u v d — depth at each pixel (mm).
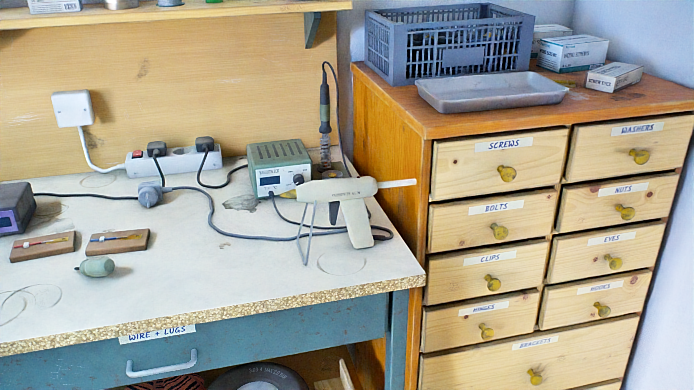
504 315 1156
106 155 1266
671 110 1022
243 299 845
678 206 1173
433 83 1074
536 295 1153
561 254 1120
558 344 1235
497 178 1002
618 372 1331
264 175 1103
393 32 1084
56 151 1235
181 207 1113
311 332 918
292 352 927
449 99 1044
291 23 1237
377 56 1210
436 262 1052
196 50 1214
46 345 787
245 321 876
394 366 1011
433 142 993
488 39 1181
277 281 885
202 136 1300
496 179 1002
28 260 952
